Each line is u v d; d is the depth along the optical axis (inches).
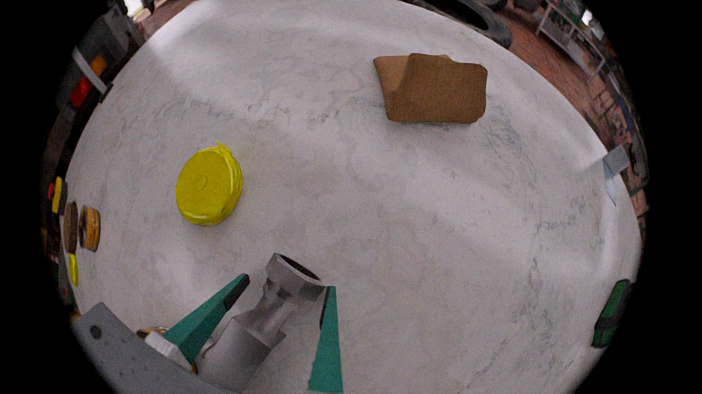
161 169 6.44
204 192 5.37
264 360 3.58
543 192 5.58
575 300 4.04
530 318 4.30
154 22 103.80
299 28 8.49
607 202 5.06
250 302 5.04
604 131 43.90
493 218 5.45
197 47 9.04
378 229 5.54
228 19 9.89
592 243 4.64
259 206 5.84
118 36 13.79
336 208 5.75
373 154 6.18
